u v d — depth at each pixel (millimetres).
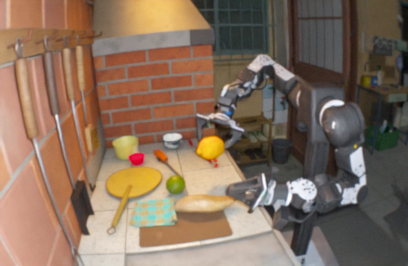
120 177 974
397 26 2897
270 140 2749
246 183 617
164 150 1207
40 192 494
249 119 2676
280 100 2909
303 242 951
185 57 1188
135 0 1128
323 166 831
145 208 797
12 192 361
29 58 485
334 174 2152
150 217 750
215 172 1003
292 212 2092
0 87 355
